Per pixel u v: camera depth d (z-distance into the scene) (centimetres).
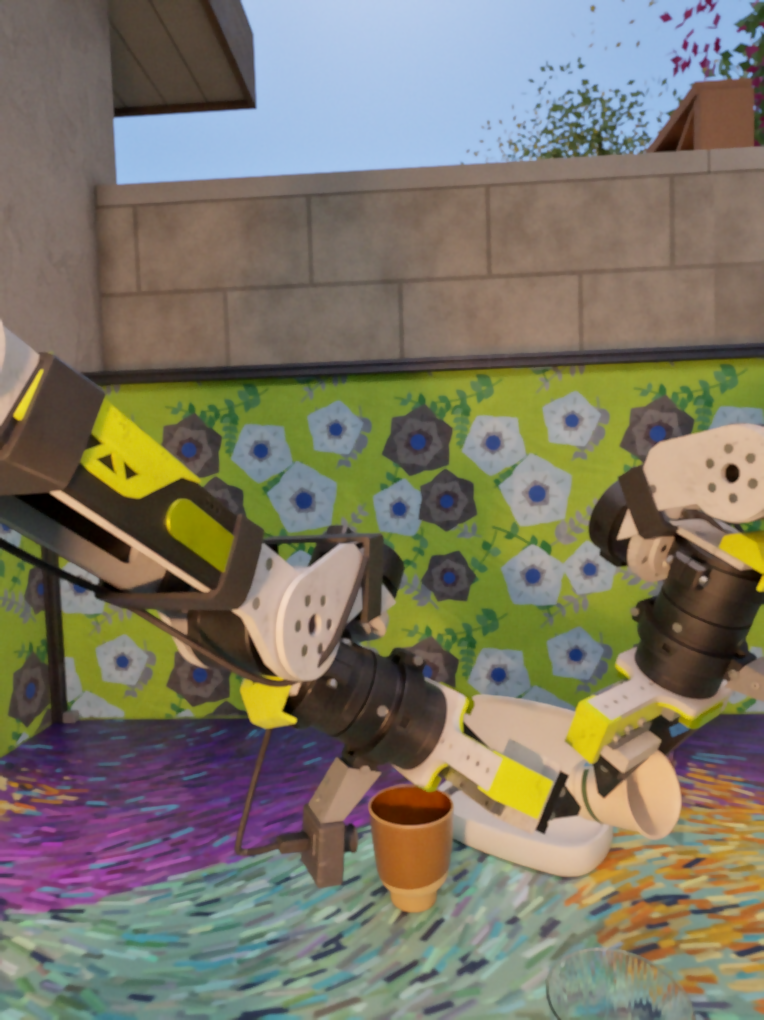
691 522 42.5
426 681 41.8
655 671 42.9
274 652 30.9
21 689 101.9
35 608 106.2
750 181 142.1
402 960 53.8
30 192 124.2
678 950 53.9
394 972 52.5
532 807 34.5
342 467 106.1
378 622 40.5
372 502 106.1
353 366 103.5
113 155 159.6
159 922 59.4
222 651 32.5
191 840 72.8
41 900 63.1
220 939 56.9
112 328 151.3
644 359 100.3
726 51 230.4
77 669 110.9
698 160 142.4
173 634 31.0
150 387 107.3
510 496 104.7
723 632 40.0
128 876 66.5
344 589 35.6
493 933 56.6
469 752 36.9
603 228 144.3
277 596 31.1
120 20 181.9
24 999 51.0
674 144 176.0
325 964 53.6
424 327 147.6
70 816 78.9
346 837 39.5
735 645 40.7
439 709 40.2
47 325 128.6
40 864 69.1
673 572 40.0
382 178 146.1
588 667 105.6
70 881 66.0
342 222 147.2
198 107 223.0
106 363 151.9
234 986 51.6
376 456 105.7
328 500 106.6
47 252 129.4
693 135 161.7
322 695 36.3
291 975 52.5
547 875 64.4
